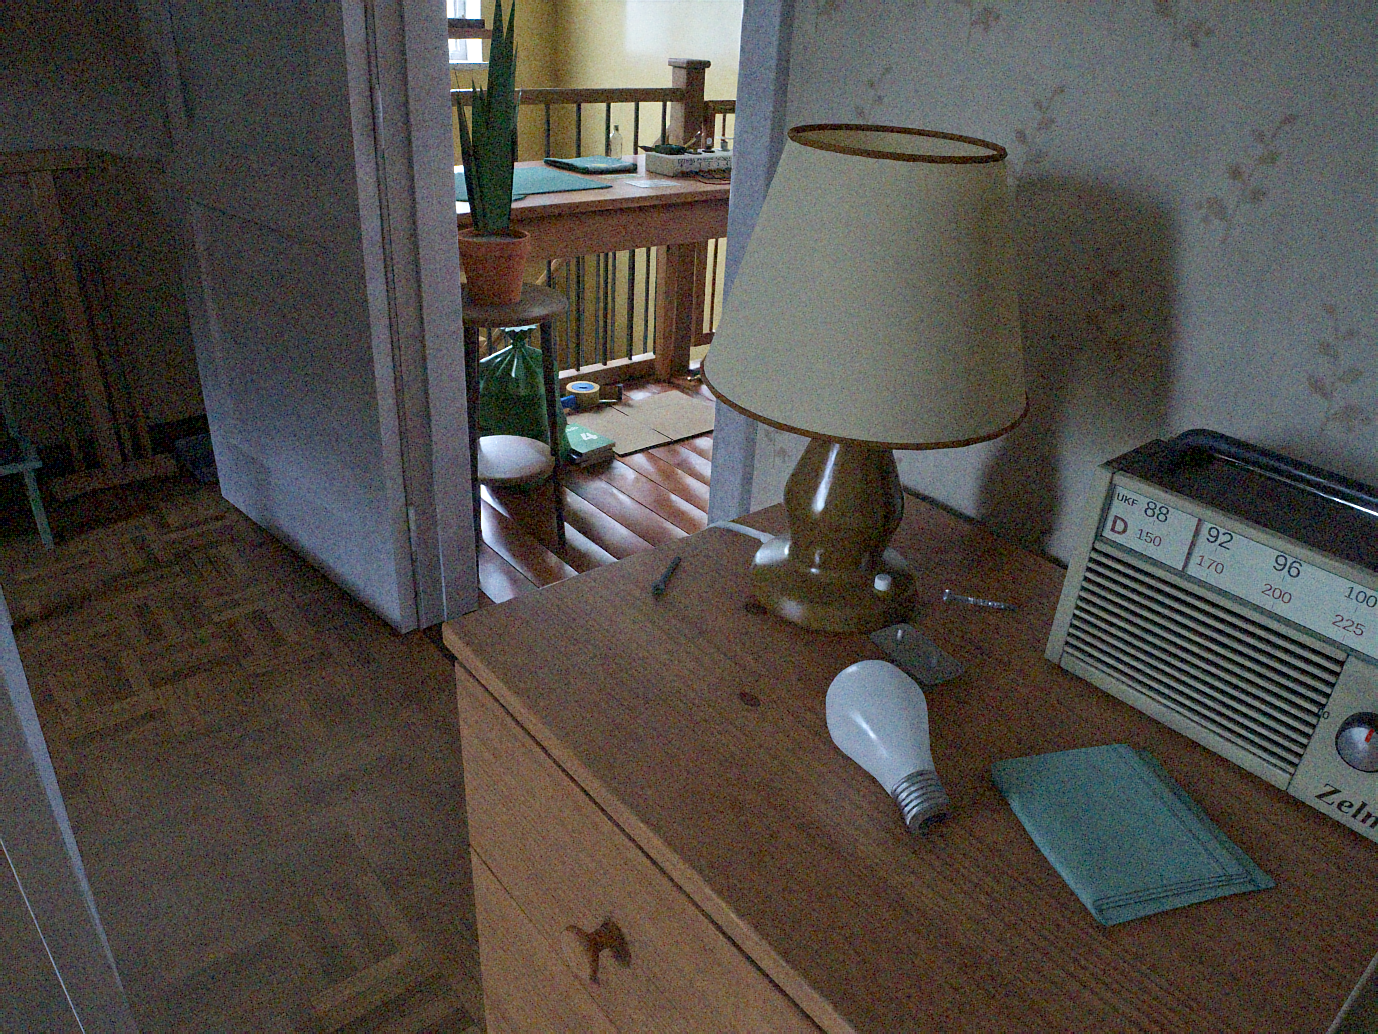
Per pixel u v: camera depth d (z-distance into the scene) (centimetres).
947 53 73.3
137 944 129.3
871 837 49.1
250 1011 121.8
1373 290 55.4
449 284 172.9
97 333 242.4
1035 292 73.0
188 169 198.8
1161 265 65.0
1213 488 54.7
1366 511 51.3
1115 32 63.1
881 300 51.9
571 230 232.4
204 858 143.5
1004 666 62.9
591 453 273.2
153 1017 119.9
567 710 56.9
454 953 131.7
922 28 74.4
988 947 43.4
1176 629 55.3
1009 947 43.4
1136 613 57.9
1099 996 41.2
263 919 134.5
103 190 234.2
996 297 54.0
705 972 48.7
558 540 228.0
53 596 202.9
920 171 50.3
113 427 243.6
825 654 63.2
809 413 54.2
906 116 77.7
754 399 56.2
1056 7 65.7
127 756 161.7
